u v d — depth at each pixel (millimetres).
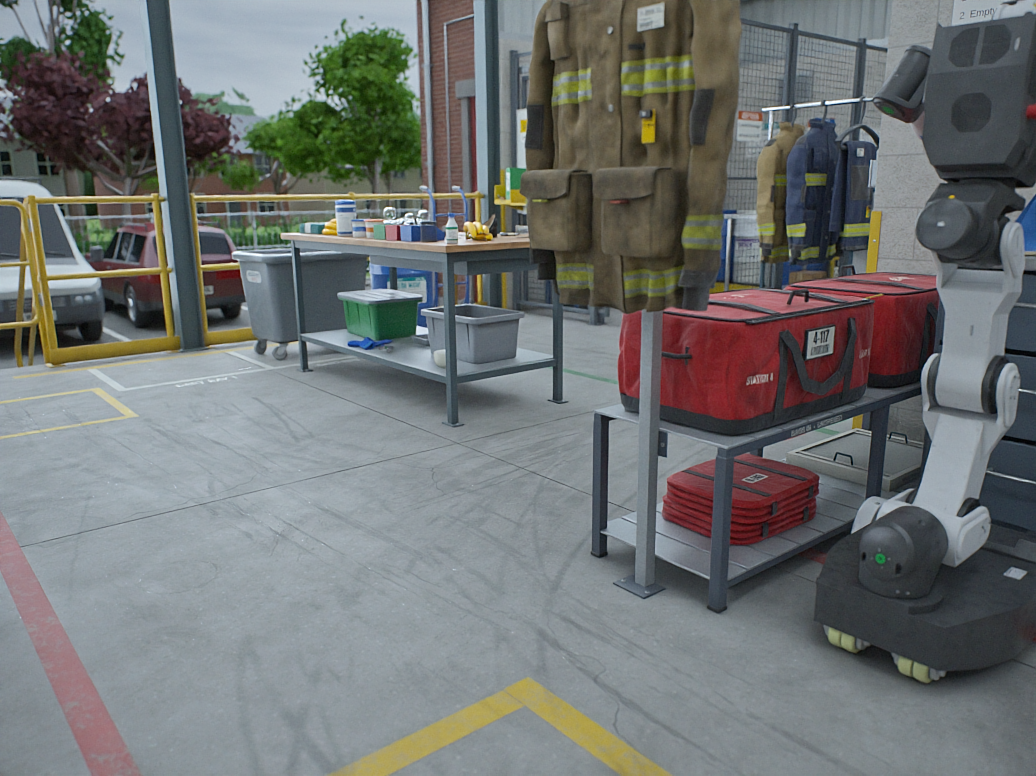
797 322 2178
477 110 7242
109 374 5146
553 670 1903
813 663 1921
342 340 4883
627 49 1819
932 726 1691
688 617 2134
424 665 1928
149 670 1918
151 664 1943
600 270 2025
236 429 3901
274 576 2387
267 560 2492
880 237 3338
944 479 1997
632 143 1870
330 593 2282
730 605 2194
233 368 5290
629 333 2316
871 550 1836
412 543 2604
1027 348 2266
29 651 2004
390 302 4801
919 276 3019
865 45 6755
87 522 2798
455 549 2557
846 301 2362
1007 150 1701
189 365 5398
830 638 1970
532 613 2162
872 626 1866
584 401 4363
